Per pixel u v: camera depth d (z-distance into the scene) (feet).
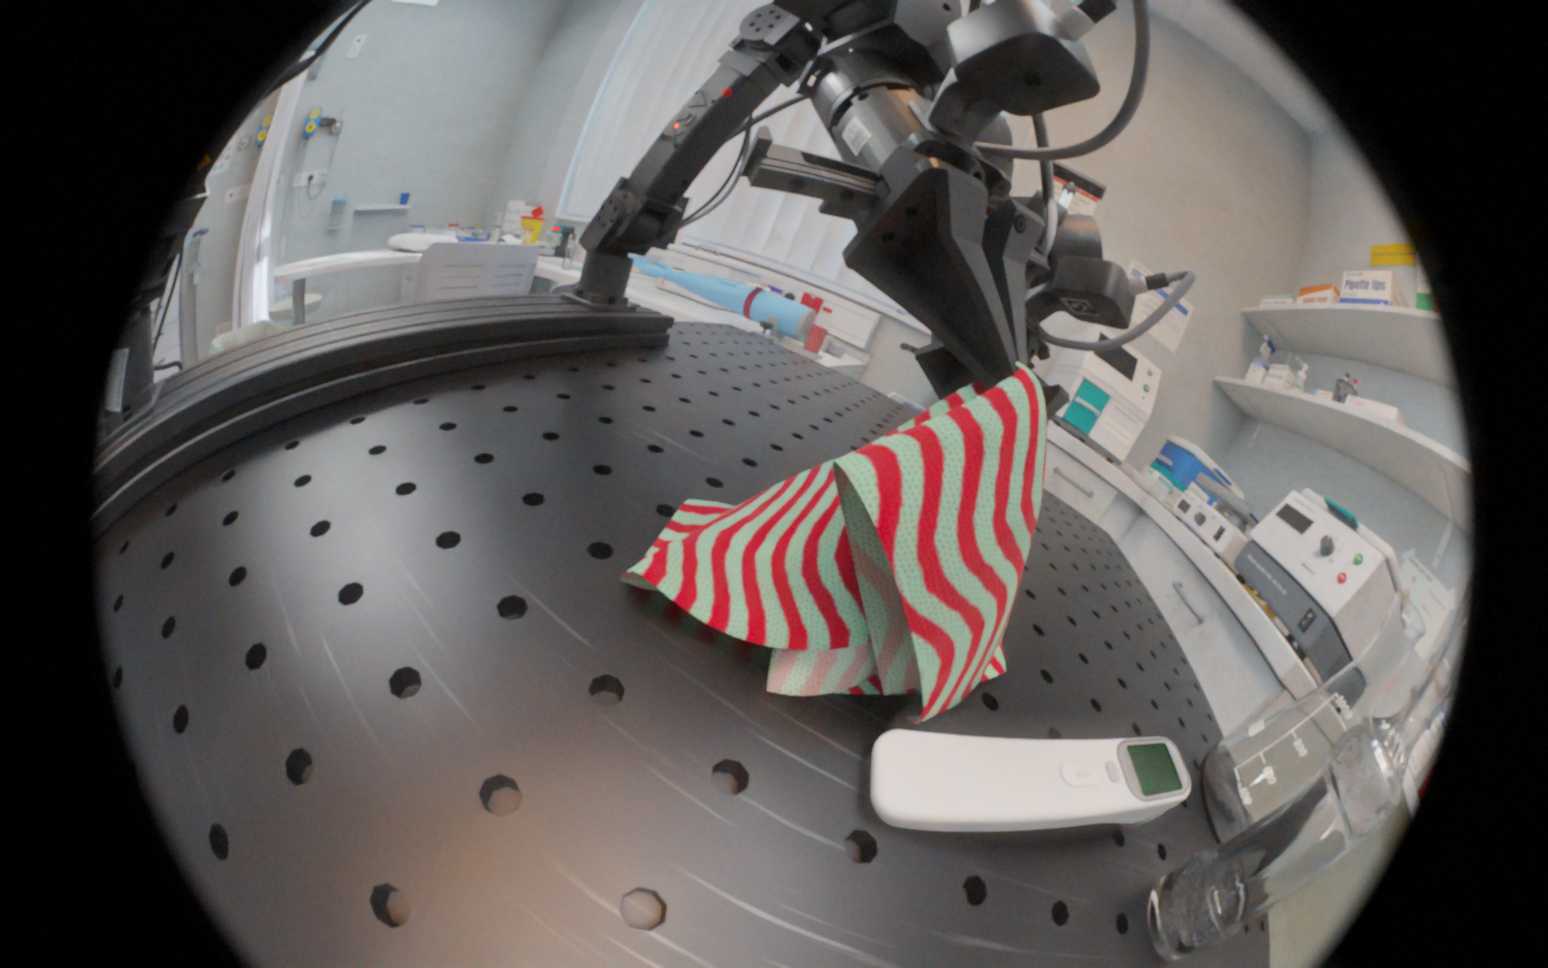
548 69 4.155
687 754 0.387
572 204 5.542
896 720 0.520
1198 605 1.481
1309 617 0.730
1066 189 1.463
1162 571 1.931
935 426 0.384
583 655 0.432
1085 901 0.317
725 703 0.456
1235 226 1.910
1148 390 2.530
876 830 0.377
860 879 0.324
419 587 0.389
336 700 0.234
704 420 1.111
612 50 3.642
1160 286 0.477
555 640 0.431
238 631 0.180
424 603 0.378
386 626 0.328
